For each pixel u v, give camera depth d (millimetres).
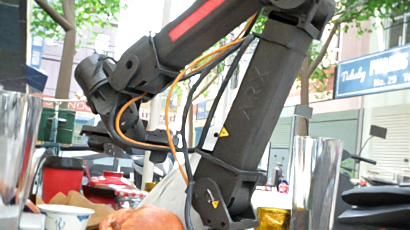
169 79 714
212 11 633
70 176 980
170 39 664
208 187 586
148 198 769
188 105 594
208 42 668
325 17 598
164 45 668
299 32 569
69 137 4199
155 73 673
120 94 707
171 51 661
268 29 586
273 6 584
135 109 740
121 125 732
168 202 731
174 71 688
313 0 557
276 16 599
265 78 580
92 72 729
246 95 590
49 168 976
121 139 672
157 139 803
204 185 589
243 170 591
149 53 676
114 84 694
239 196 601
